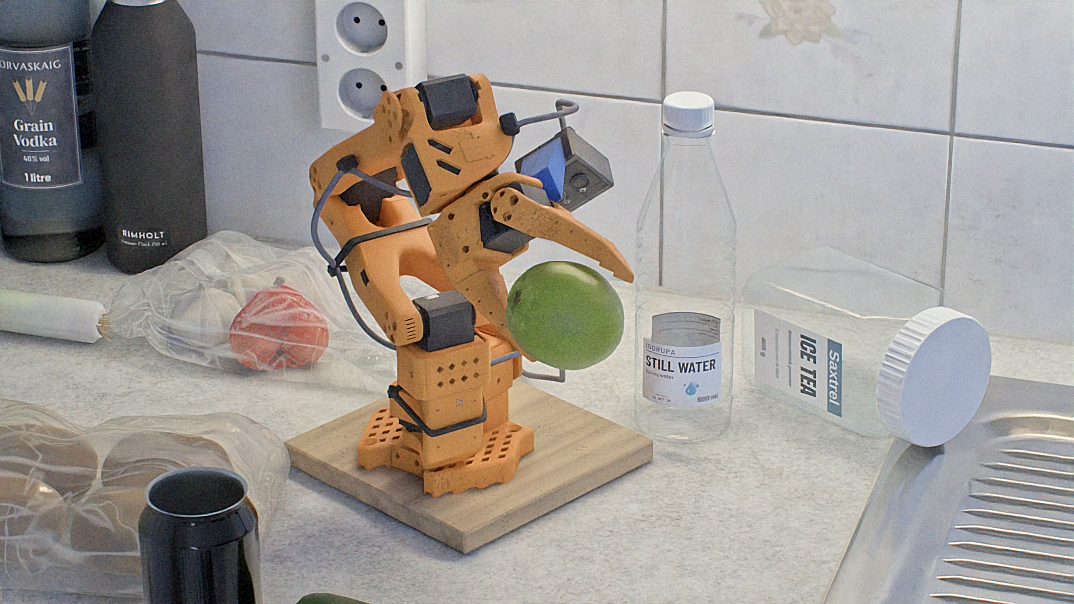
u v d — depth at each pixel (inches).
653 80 77.37
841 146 76.46
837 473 70.31
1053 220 75.45
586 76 77.95
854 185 76.82
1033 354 76.39
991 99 74.56
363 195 68.38
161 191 80.15
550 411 72.08
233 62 81.25
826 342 70.72
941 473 70.25
